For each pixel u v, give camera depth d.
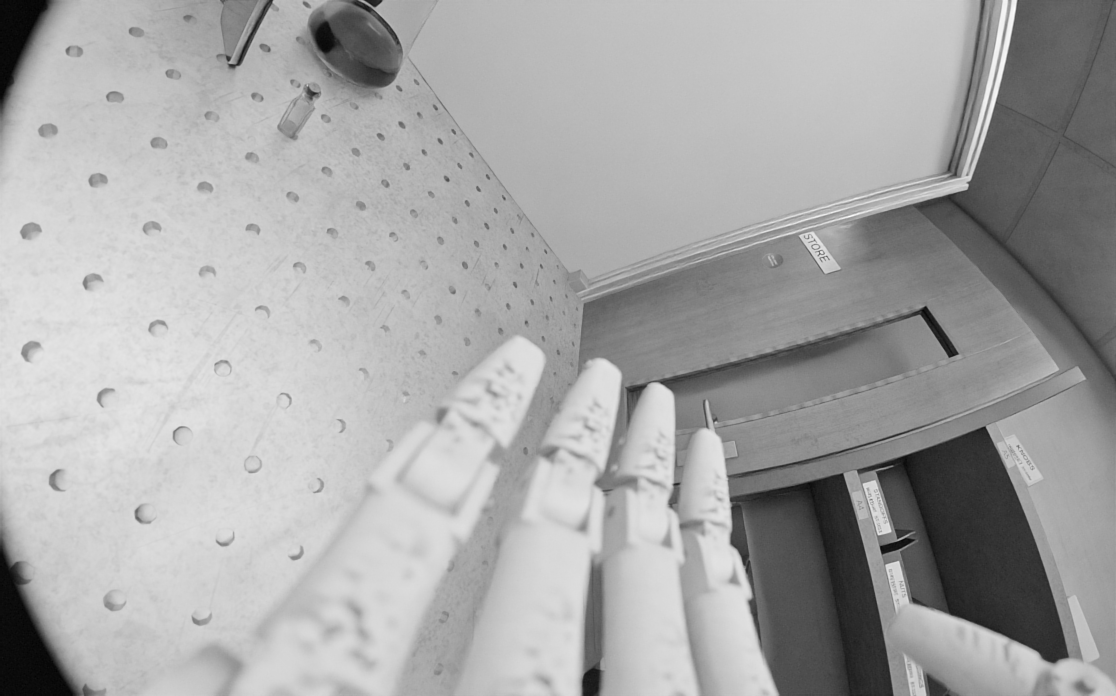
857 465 0.449
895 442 0.436
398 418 0.244
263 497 0.117
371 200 0.260
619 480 0.063
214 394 0.106
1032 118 0.510
